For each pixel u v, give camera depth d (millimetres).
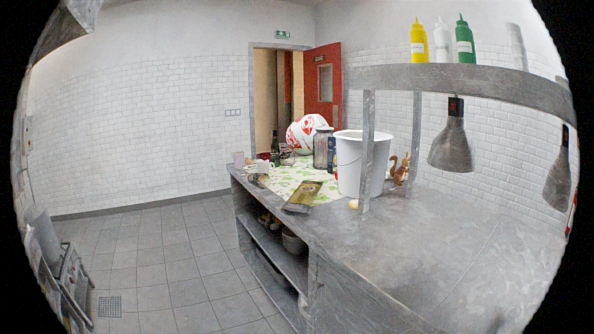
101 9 1722
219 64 2947
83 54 1844
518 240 512
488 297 349
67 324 368
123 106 2408
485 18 1245
